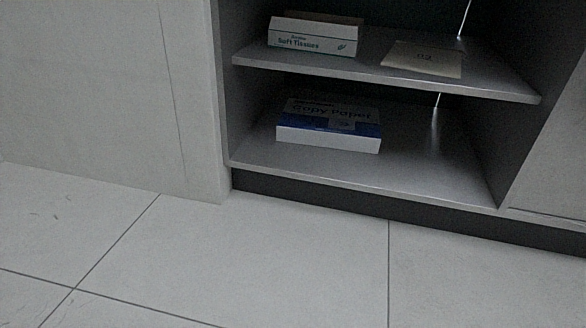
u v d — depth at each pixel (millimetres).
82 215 890
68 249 796
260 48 852
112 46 748
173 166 908
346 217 940
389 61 798
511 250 871
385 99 1287
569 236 835
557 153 686
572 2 635
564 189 725
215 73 759
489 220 864
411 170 900
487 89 697
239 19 792
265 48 855
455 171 908
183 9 665
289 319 681
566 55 624
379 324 683
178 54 721
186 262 784
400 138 1043
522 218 781
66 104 875
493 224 868
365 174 873
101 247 806
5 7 757
